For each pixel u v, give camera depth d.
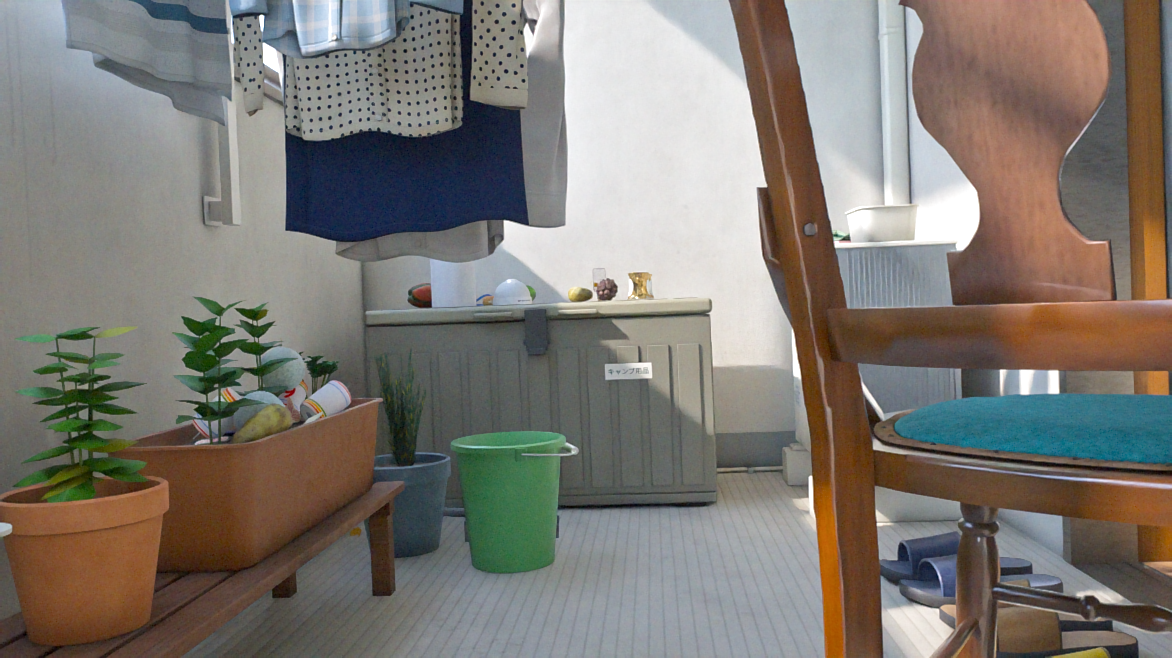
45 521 1.008
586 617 1.715
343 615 1.782
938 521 2.335
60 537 1.016
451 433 2.637
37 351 1.497
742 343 3.125
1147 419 0.631
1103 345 0.482
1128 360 0.477
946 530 2.243
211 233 2.109
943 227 2.685
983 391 2.410
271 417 1.407
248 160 2.321
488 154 1.723
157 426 1.850
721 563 2.035
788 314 0.700
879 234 2.299
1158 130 1.897
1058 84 0.472
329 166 1.744
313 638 1.661
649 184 3.132
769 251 0.645
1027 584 1.560
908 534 2.220
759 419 3.127
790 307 0.649
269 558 1.385
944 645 0.819
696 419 2.590
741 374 3.128
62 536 1.016
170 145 1.942
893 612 1.677
